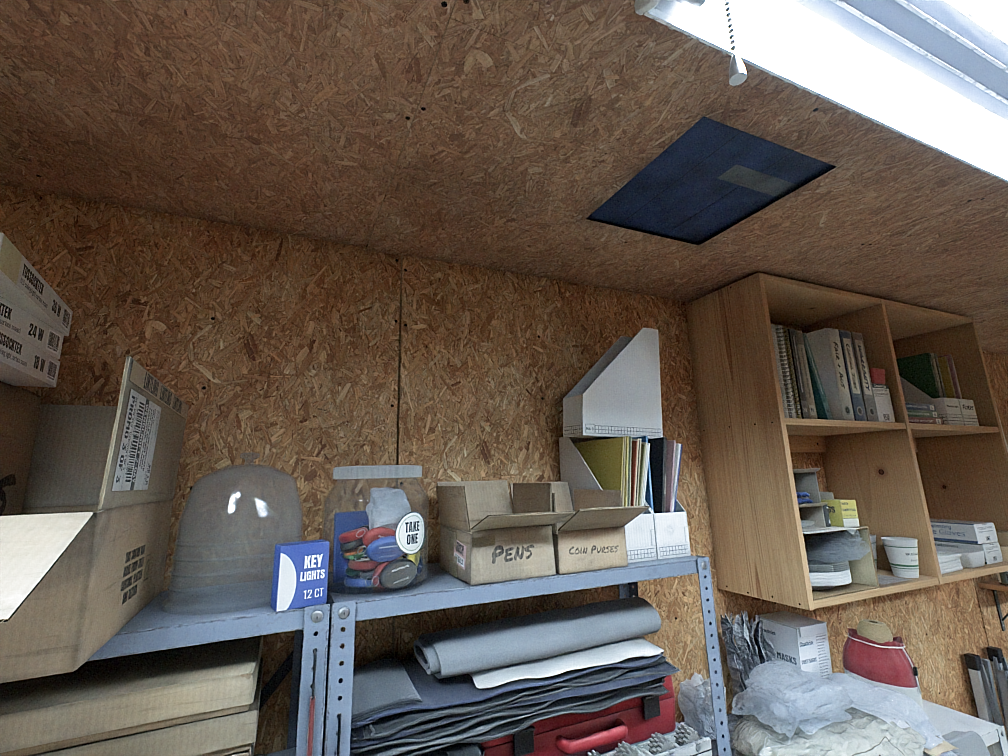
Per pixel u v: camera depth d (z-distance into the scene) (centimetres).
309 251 116.7
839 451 175.0
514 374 133.3
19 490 78.5
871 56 52.0
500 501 114.0
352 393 114.1
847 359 153.1
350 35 64.7
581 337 145.5
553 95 75.6
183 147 85.2
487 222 112.2
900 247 131.1
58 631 52.0
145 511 74.4
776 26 43.9
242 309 107.9
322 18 62.3
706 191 104.2
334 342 114.8
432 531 115.3
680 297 163.3
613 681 96.9
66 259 96.5
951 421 171.7
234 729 69.8
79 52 66.5
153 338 99.8
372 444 113.6
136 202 101.2
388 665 93.4
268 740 94.2
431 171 93.3
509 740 94.5
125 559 66.1
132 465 64.8
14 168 90.0
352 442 111.8
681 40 66.7
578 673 94.7
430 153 88.1
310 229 113.4
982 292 166.8
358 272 120.7
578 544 98.0
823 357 152.6
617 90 74.9
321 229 113.5
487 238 119.7
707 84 74.3
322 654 74.4
